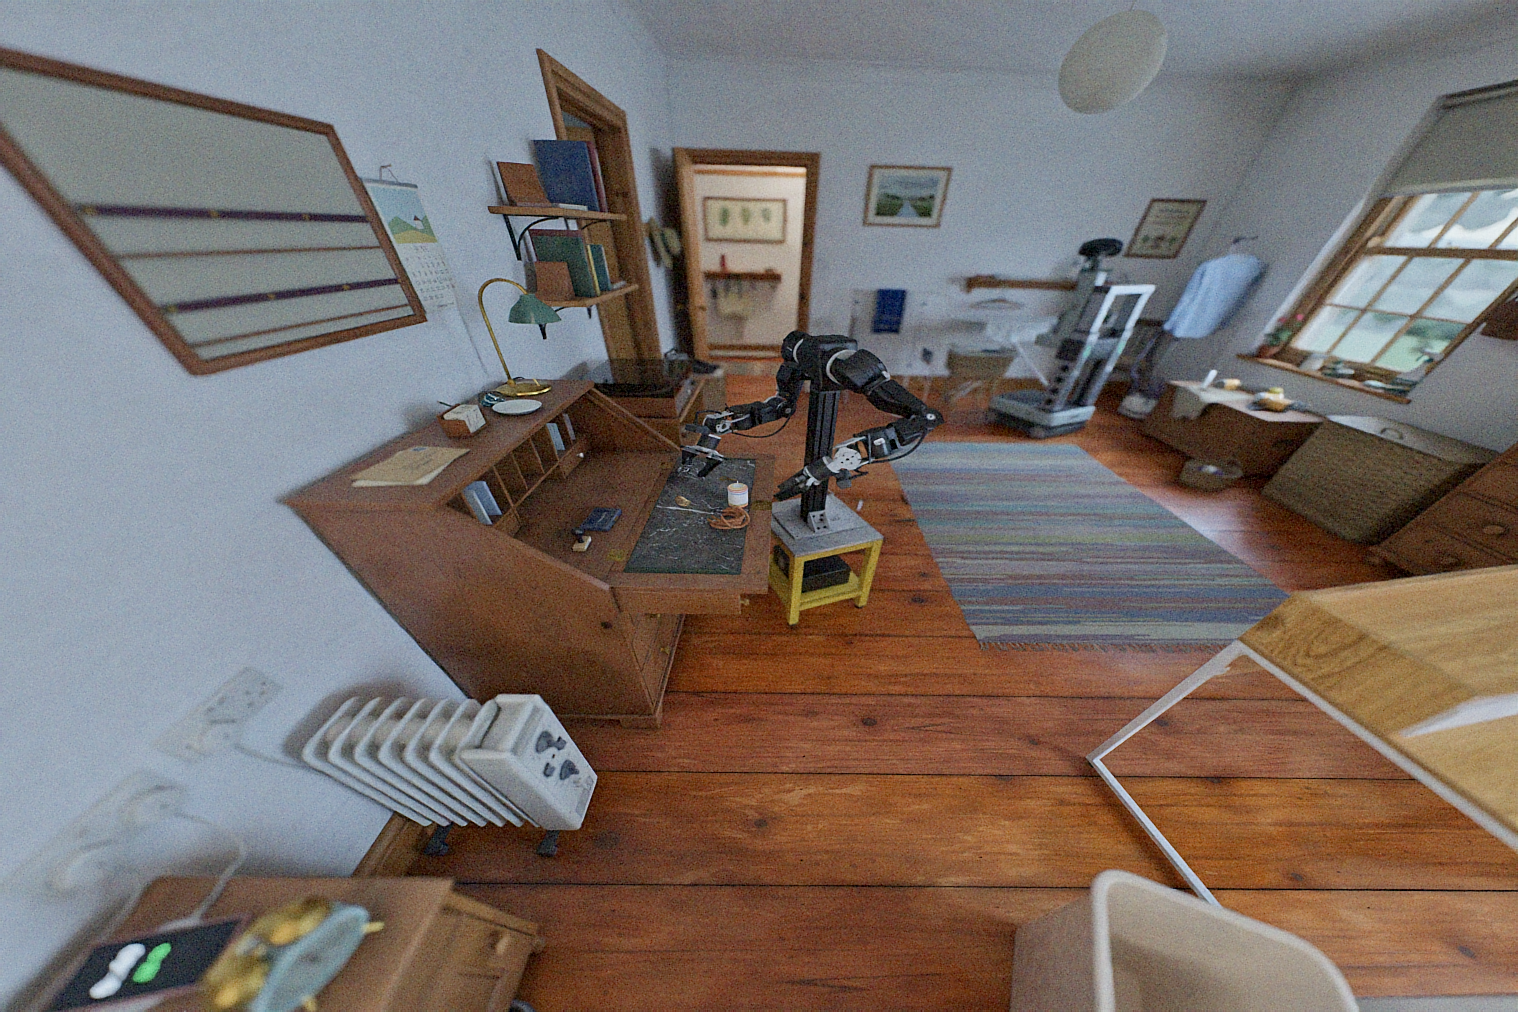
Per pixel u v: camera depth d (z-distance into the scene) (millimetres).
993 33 2512
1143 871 1125
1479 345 2259
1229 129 3269
